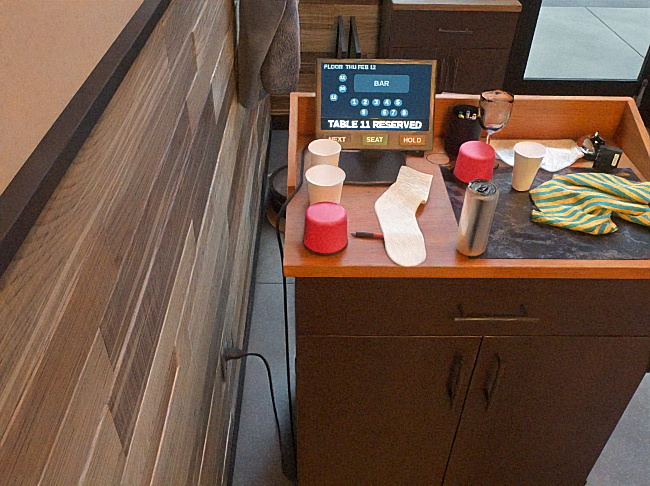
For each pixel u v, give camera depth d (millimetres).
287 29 1774
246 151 2212
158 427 942
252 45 1767
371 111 1321
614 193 1284
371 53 3339
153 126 902
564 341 1270
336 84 1309
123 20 783
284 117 3576
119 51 716
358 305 1193
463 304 1196
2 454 459
